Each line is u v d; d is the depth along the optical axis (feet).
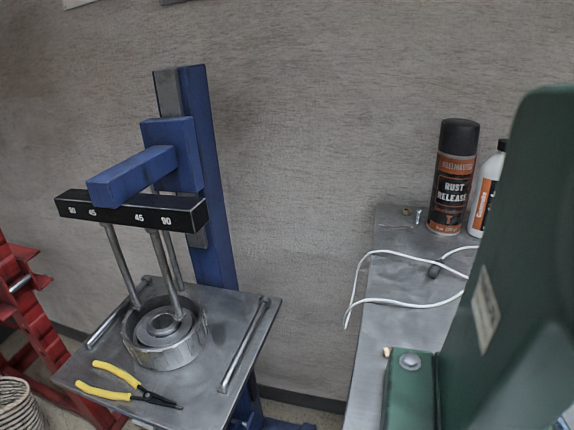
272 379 3.803
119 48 2.284
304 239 2.675
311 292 2.934
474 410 0.579
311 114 2.168
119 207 1.428
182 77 1.696
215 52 2.125
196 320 1.973
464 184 1.726
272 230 2.719
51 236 3.721
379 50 1.853
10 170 3.374
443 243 1.818
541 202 0.428
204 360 1.828
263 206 2.630
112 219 1.481
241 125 2.343
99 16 2.189
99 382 1.680
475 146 1.635
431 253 1.743
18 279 2.420
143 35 2.186
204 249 2.266
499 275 0.572
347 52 1.910
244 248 2.897
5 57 2.610
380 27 1.786
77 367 1.765
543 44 1.553
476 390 0.588
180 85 1.723
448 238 1.859
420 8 1.670
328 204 2.463
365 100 2.026
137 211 1.406
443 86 1.847
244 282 3.104
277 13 1.899
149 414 1.519
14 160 3.266
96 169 2.949
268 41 2.001
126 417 3.751
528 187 0.477
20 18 2.360
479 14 1.590
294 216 2.596
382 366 1.151
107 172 1.420
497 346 0.528
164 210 1.357
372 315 1.382
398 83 1.917
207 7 1.982
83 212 1.522
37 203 3.496
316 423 3.728
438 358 0.992
